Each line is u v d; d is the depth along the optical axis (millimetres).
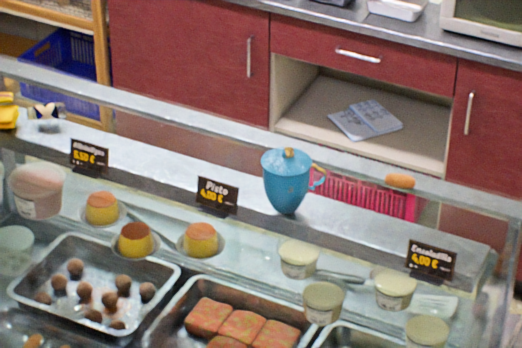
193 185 2342
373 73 3739
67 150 2435
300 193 2207
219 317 2668
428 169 3875
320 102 4195
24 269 2836
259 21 3830
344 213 2274
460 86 3623
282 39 3826
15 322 2684
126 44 4132
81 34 4707
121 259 2822
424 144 3988
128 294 2783
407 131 4051
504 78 3541
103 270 2850
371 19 3679
